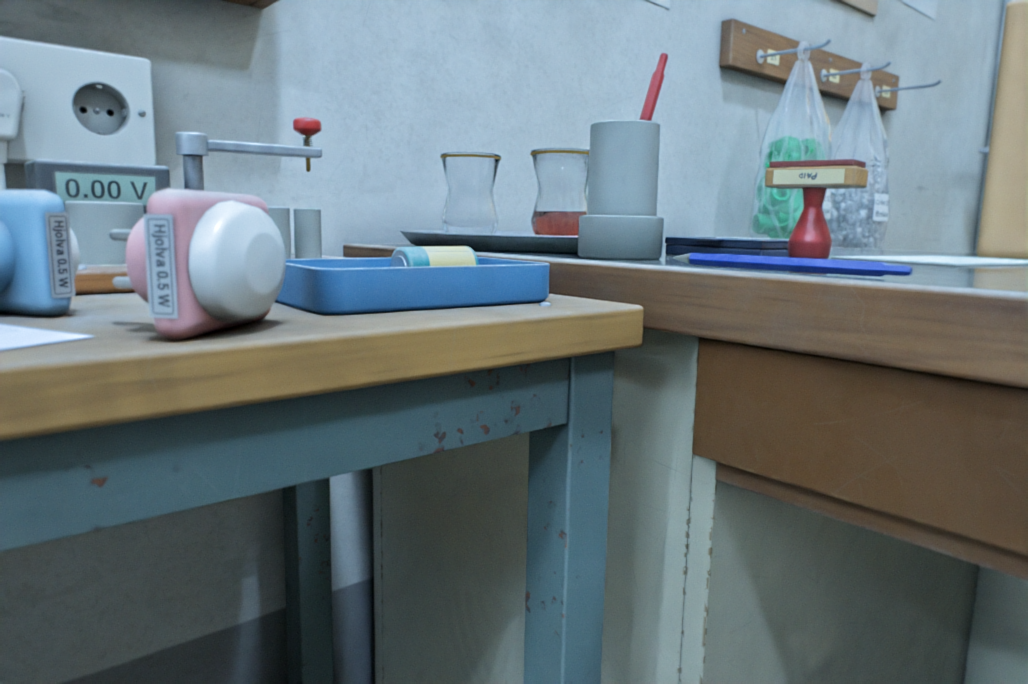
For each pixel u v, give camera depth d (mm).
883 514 379
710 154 1155
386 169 784
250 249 272
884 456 358
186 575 701
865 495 367
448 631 707
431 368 319
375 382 302
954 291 318
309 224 526
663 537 492
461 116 837
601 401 414
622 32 990
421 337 313
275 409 289
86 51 555
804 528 545
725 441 427
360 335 294
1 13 553
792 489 417
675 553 485
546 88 915
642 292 449
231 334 280
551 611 426
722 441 428
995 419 320
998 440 320
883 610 672
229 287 265
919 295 328
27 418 223
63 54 545
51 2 572
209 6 647
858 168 456
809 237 477
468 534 666
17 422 221
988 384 321
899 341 336
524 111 897
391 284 352
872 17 1439
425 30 792
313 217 527
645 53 1025
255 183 695
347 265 425
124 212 447
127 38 609
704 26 1102
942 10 1647
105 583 655
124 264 447
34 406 224
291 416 294
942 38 1667
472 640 677
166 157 641
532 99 903
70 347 246
